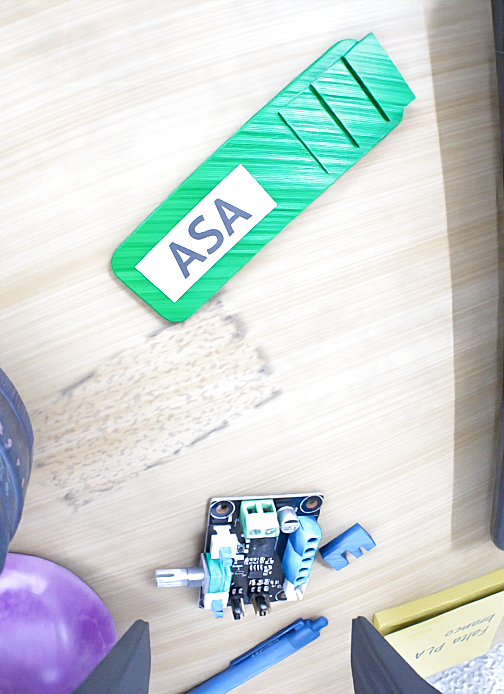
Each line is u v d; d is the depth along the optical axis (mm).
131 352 127
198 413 140
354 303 134
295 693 234
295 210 116
